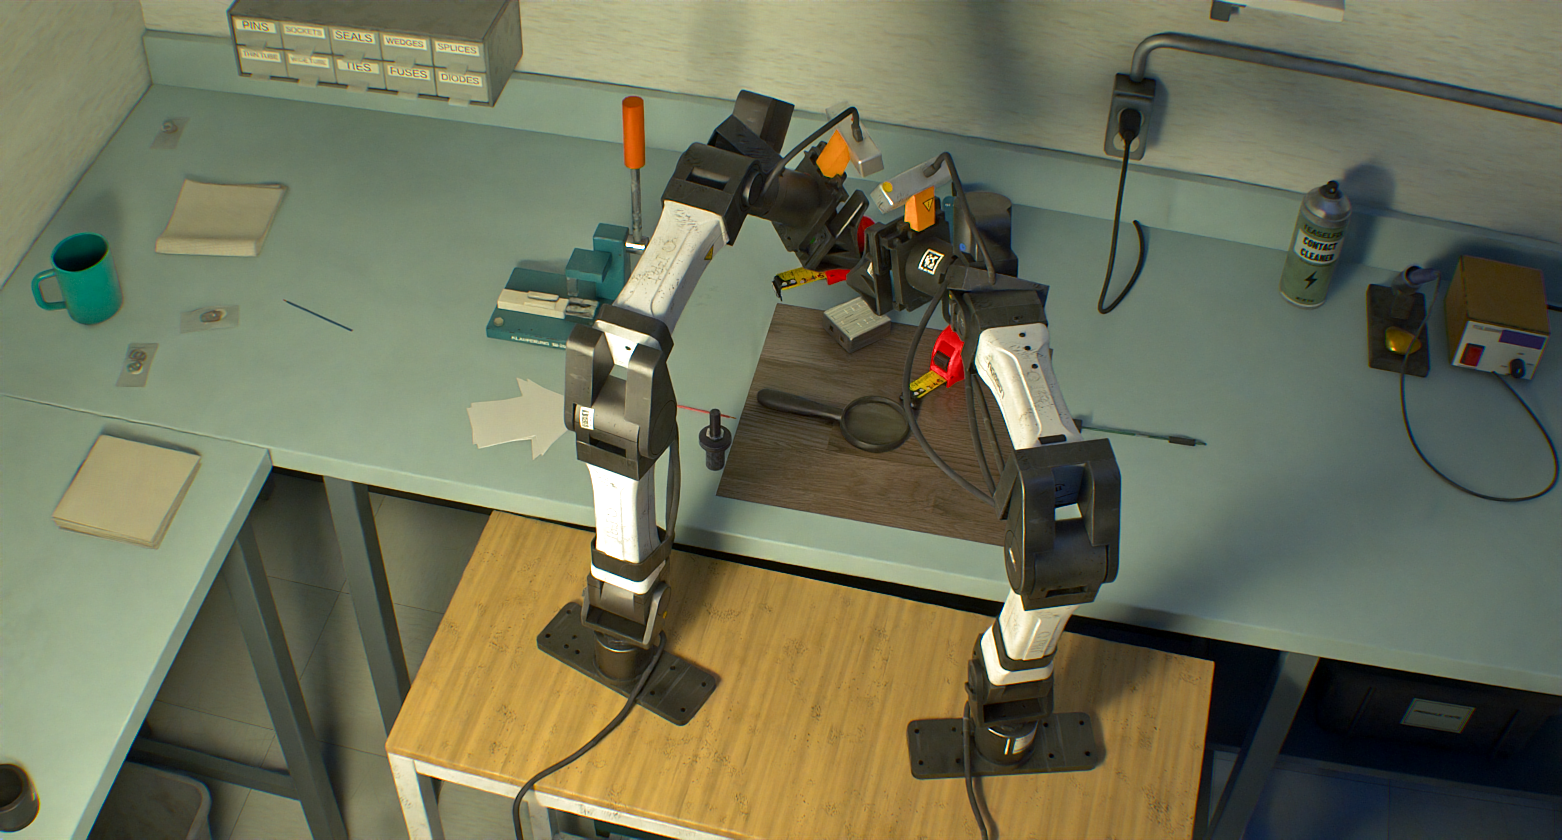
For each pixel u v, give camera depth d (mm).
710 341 2275
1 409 2179
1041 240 2419
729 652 1998
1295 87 2252
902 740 1920
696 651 1998
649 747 1910
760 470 2126
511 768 1888
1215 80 2275
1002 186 2454
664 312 1677
